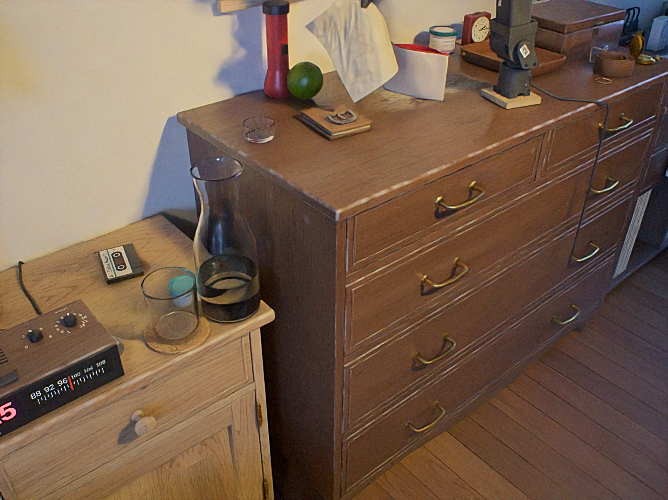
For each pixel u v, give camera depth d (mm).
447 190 1079
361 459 1316
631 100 1407
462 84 1325
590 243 1610
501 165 1159
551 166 1289
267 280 1177
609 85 1335
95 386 856
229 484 1195
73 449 893
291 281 1104
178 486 1089
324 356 1110
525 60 1165
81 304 915
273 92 1243
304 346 1157
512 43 1144
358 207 909
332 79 1343
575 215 1477
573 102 1246
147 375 896
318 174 975
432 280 1179
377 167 997
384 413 1293
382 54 1060
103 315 999
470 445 1597
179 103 1211
